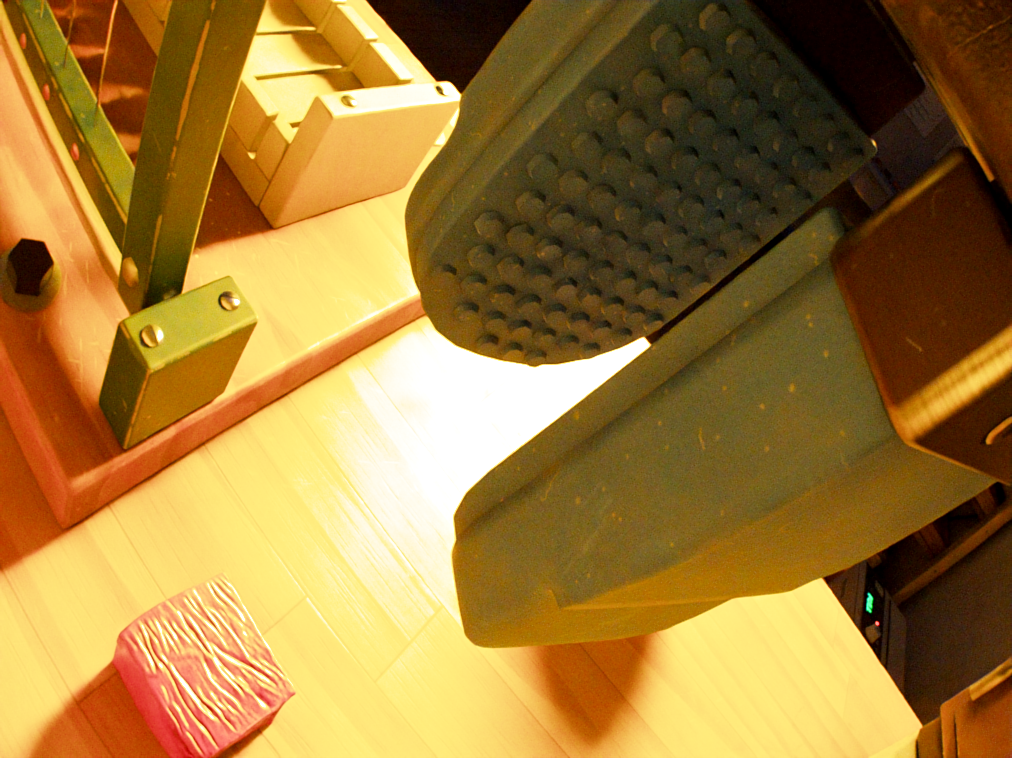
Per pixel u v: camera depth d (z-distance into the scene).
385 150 0.296
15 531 0.163
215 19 0.121
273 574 0.219
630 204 0.076
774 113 0.068
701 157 0.072
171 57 0.130
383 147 0.292
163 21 0.271
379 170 0.307
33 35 0.176
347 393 0.283
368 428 0.281
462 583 0.063
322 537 0.240
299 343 0.249
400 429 0.292
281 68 0.289
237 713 0.166
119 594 0.179
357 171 0.290
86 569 0.175
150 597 0.186
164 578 0.192
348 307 0.276
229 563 0.210
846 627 0.454
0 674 0.140
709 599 0.066
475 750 0.231
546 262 0.082
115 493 0.189
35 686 0.146
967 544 1.625
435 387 0.319
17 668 0.144
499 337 0.092
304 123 0.248
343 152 0.268
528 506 0.057
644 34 0.058
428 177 0.077
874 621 1.390
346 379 0.287
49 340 0.179
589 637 0.076
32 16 0.178
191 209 0.164
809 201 0.081
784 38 0.062
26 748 0.135
